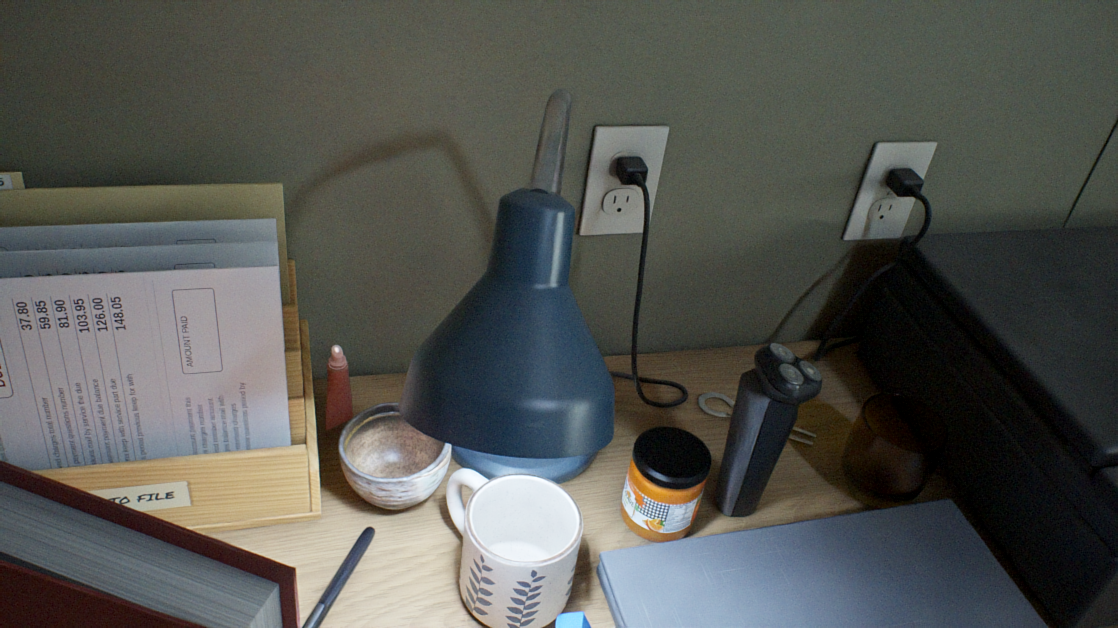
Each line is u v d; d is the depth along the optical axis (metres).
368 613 0.727
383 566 0.762
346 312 0.898
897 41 0.870
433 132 0.807
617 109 0.839
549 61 0.794
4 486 0.437
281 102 0.757
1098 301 0.901
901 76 0.895
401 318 0.920
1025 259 0.946
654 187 0.894
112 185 0.763
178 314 0.684
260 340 0.712
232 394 0.729
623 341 1.014
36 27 0.677
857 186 0.965
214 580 0.412
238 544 0.762
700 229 0.947
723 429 0.937
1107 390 0.792
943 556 0.805
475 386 0.492
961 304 0.878
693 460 0.787
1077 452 0.761
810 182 0.946
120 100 0.723
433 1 0.738
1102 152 1.021
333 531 0.783
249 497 0.753
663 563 0.763
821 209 0.971
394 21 0.740
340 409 0.852
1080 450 0.754
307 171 0.799
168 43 0.707
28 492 0.436
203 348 0.703
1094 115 0.988
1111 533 0.728
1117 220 1.098
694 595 0.743
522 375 0.494
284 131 0.772
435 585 0.754
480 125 0.814
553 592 0.707
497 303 0.509
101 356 0.684
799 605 0.747
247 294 0.690
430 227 0.864
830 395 0.998
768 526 0.808
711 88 0.850
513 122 0.820
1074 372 0.807
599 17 0.781
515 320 0.503
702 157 0.894
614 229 0.912
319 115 0.771
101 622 0.397
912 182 0.934
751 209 0.948
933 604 0.764
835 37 0.851
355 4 0.724
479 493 0.720
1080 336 0.851
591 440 0.513
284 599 0.420
